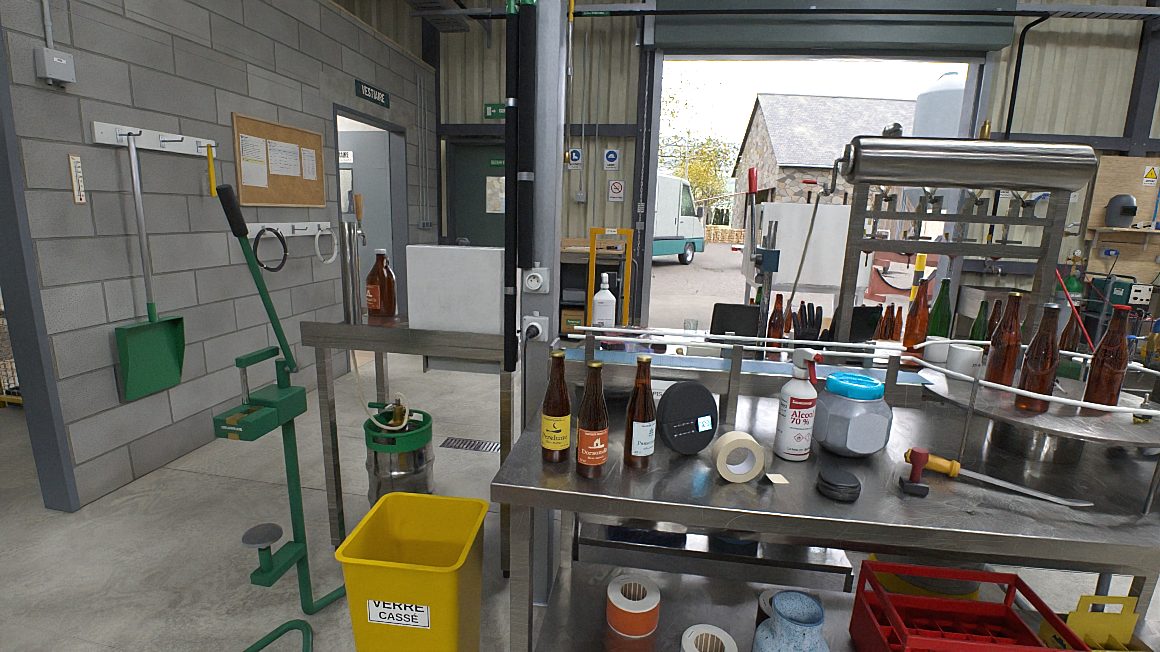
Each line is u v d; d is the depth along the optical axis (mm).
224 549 2000
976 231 5109
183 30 2561
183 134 2616
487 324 1723
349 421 3288
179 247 2643
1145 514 887
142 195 2421
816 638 1182
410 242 5228
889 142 1529
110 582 1780
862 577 1375
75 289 2147
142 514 2196
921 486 945
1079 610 1252
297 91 3441
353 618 1264
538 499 947
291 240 3493
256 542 1330
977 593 1804
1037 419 1000
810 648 1181
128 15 2274
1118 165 4681
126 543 1998
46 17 1932
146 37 2370
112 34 2212
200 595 1750
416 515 1514
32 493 2299
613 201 5611
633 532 1895
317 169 3695
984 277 5191
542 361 1613
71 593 1714
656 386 1228
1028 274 5108
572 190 5657
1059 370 1687
